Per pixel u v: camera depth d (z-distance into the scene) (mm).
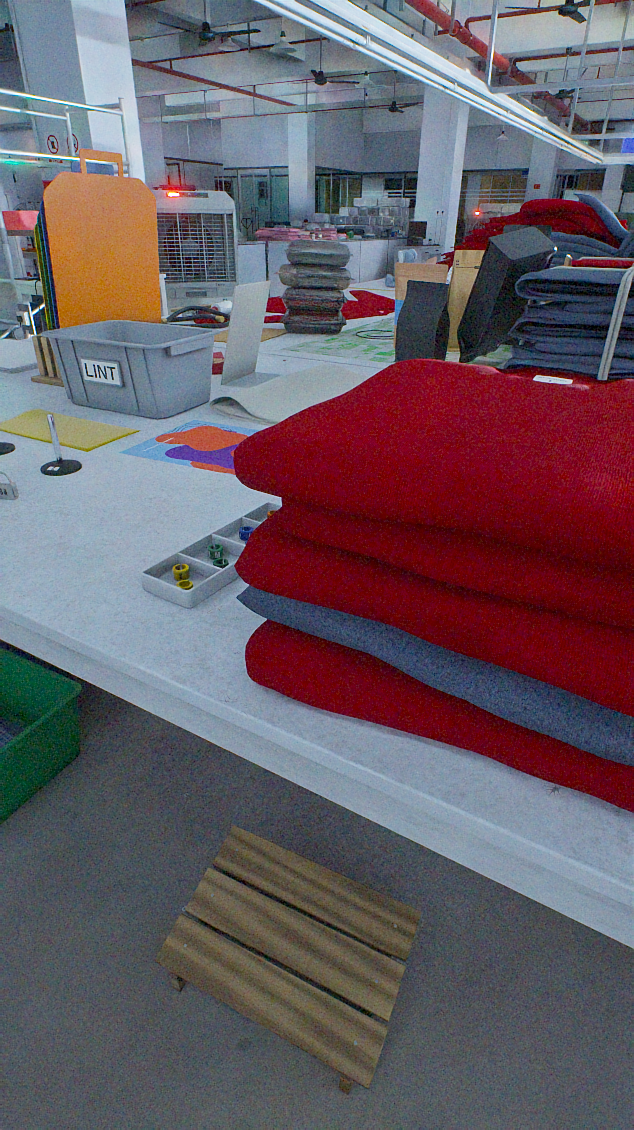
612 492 339
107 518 770
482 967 1146
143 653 533
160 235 5534
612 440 419
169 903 1247
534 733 404
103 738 1639
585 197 2938
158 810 1442
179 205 5378
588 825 385
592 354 1196
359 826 1409
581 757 388
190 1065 1009
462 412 477
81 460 951
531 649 365
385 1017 990
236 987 1041
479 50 10023
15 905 1240
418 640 428
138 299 1447
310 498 394
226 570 622
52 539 719
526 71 13301
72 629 563
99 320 1365
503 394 527
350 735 451
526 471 367
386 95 16062
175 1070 1003
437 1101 971
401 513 376
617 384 571
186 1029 1054
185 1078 994
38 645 634
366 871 1312
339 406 489
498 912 1237
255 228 20849
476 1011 1082
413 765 426
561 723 374
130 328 1292
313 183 19432
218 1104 965
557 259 2974
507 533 354
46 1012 1074
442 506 364
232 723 483
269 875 1170
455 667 409
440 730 426
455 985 1118
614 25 10032
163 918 1220
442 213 12481
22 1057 1016
